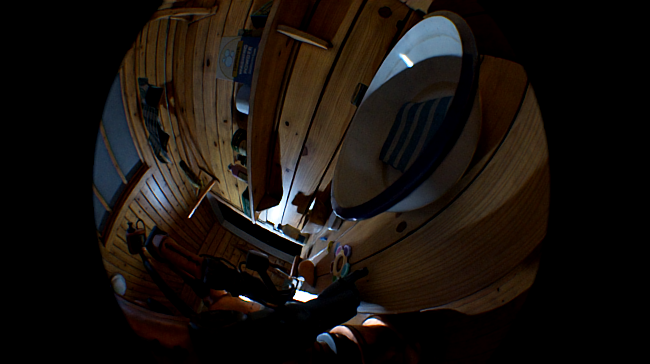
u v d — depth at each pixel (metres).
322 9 0.201
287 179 0.718
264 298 0.258
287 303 0.121
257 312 0.101
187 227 1.040
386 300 0.132
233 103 0.471
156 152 0.200
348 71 0.340
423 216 0.141
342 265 0.281
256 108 0.333
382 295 0.144
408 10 0.127
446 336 0.182
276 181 0.749
